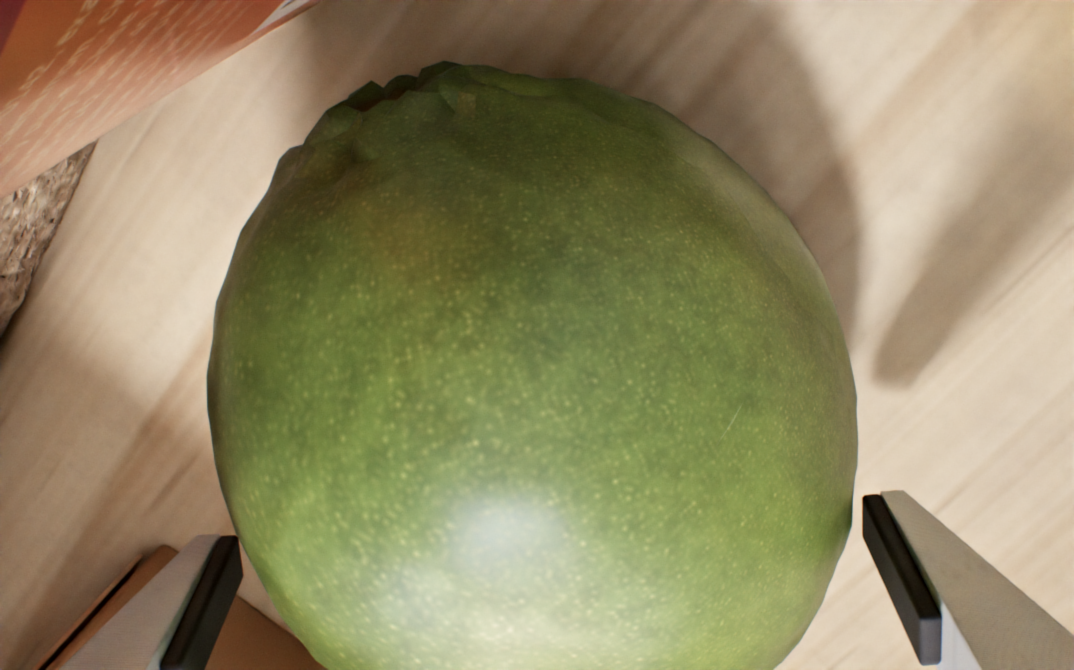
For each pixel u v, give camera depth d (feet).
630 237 0.495
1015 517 0.655
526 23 0.632
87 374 0.758
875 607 0.689
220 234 0.708
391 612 0.506
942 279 0.625
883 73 0.601
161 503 0.775
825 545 0.536
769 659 0.550
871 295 0.636
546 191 0.495
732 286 0.503
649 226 0.499
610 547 0.488
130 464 0.771
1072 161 0.593
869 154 0.614
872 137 0.612
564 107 0.523
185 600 0.540
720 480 0.496
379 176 0.509
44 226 0.691
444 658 0.511
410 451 0.485
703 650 0.517
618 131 0.519
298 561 0.517
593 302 0.484
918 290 0.630
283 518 0.514
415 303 0.487
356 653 0.528
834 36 0.601
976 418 0.643
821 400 0.526
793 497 0.515
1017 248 0.612
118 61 0.357
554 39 0.632
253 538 0.531
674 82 0.625
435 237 0.490
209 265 0.715
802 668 0.711
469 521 0.485
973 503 0.658
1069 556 0.655
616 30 0.623
